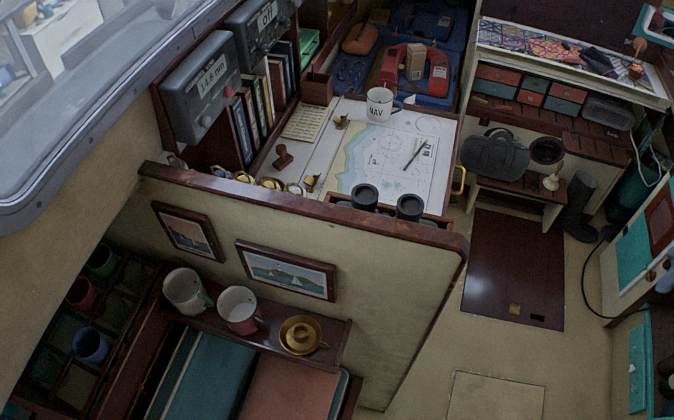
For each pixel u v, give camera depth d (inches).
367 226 21.18
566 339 64.83
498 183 72.86
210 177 23.11
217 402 35.01
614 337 63.64
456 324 67.34
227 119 37.31
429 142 48.76
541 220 80.86
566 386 59.53
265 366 39.15
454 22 92.79
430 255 21.71
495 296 70.50
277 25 31.45
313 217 21.73
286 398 36.84
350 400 42.16
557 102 67.21
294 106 52.23
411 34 87.75
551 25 64.08
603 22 59.87
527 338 65.33
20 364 15.90
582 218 80.44
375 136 49.23
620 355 59.54
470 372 62.06
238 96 38.97
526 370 61.80
